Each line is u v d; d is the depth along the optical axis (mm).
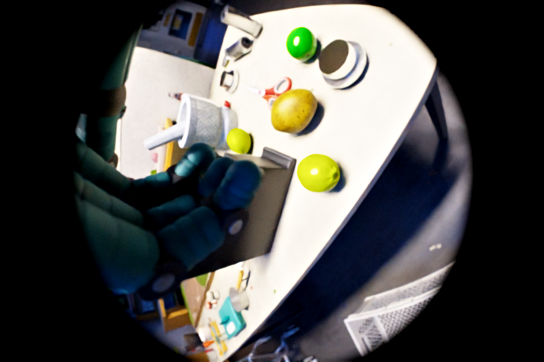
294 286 366
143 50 533
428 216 753
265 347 1723
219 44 2795
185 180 66
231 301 510
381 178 934
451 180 680
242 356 2137
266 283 422
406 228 828
